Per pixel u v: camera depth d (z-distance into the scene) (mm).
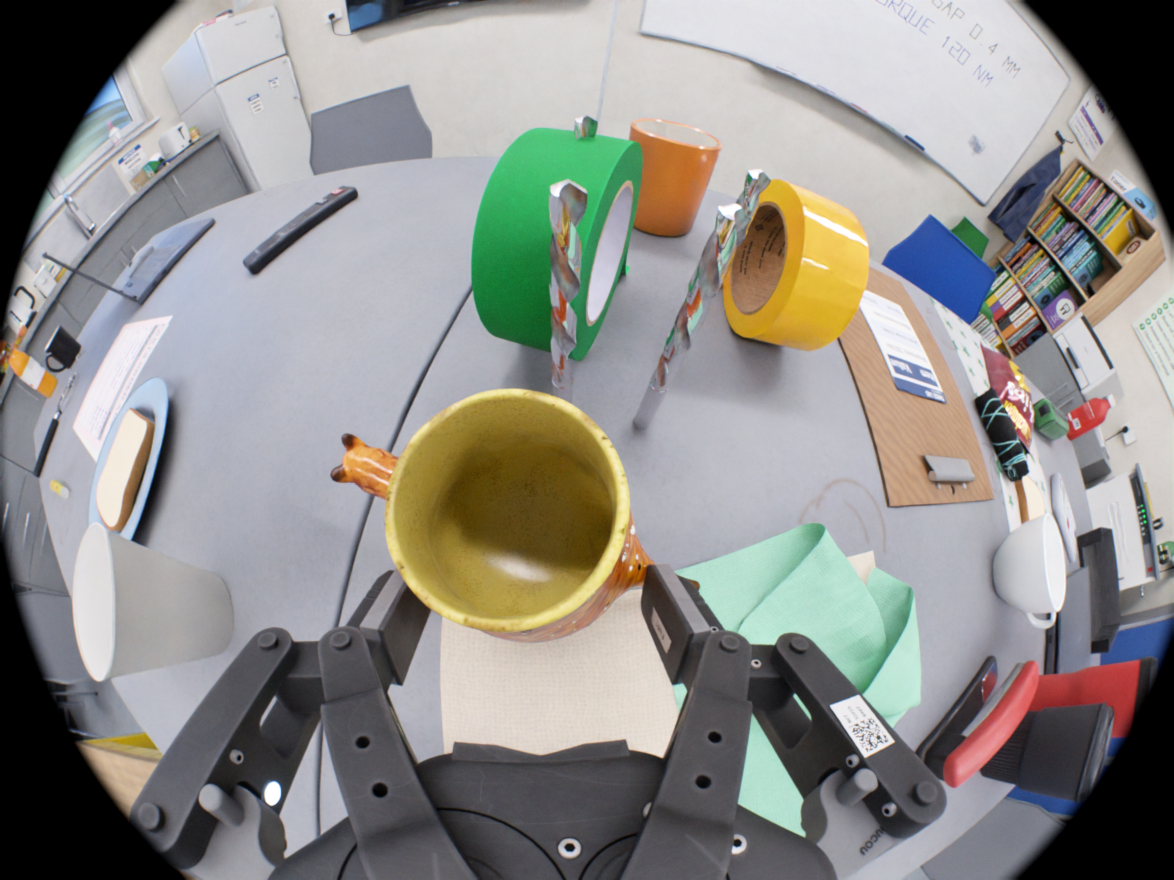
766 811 91
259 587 122
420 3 621
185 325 191
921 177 1027
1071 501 238
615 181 112
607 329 220
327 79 920
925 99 627
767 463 191
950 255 498
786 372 224
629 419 193
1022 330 981
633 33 881
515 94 1244
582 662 136
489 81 1161
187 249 255
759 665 64
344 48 764
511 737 116
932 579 165
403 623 73
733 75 986
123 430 111
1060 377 663
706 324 233
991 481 214
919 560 171
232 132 682
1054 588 107
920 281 597
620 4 739
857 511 183
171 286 219
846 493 188
